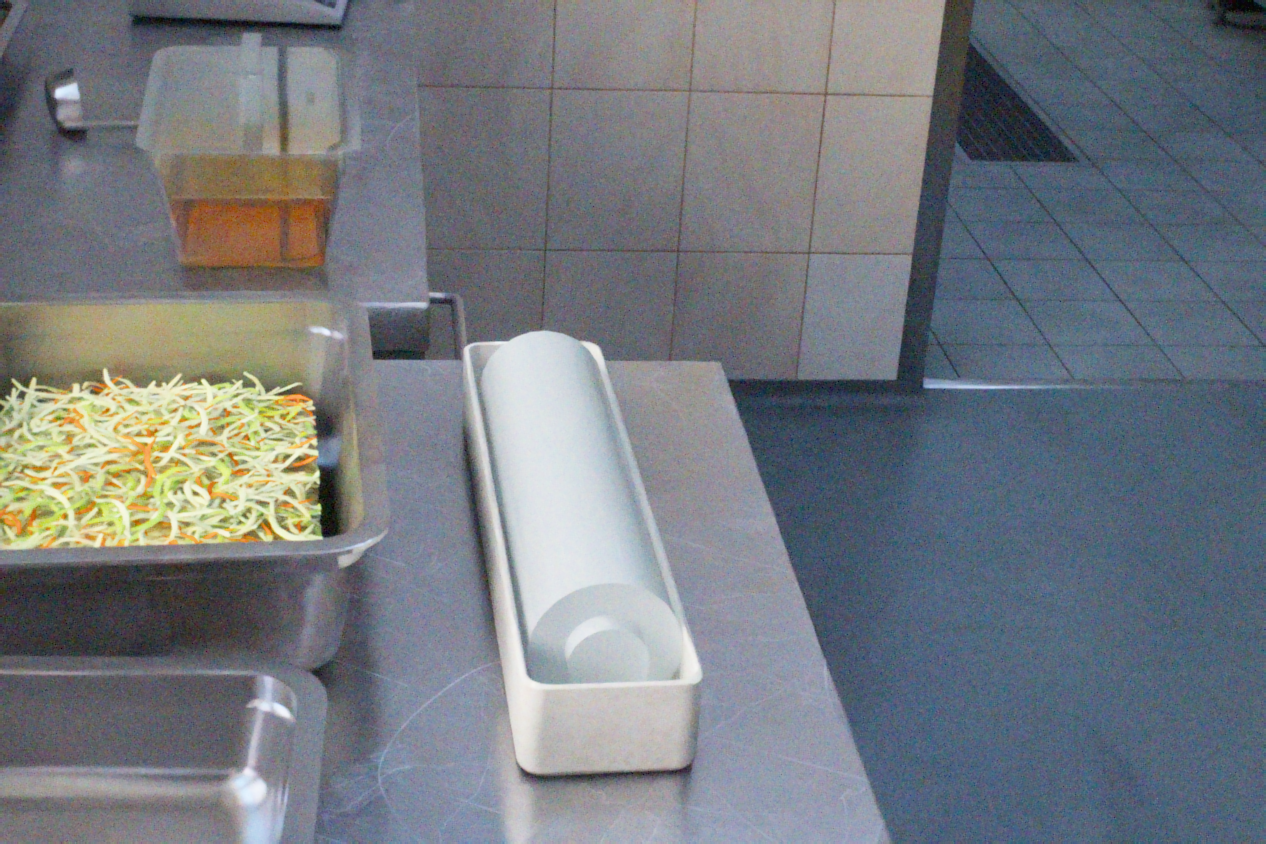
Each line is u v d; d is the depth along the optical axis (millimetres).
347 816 954
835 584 2816
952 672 2631
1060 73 5161
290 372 1264
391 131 1794
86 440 1143
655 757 989
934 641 2697
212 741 950
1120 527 3009
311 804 857
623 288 3213
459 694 1049
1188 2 5897
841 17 3049
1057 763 2462
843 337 3293
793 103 3103
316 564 994
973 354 3549
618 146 3105
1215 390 3467
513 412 1336
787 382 3317
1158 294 3847
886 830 968
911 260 3243
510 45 3016
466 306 3199
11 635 995
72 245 1517
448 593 1138
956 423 3297
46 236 1530
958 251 3994
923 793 2394
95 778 948
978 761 2457
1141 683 2632
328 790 971
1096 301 3799
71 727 943
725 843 951
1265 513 3073
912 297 3271
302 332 1257
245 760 953
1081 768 2456
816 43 3064
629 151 3111
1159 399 3422
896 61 3090
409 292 1471
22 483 1098
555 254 3175
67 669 938
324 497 1202
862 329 3290
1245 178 4491
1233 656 2703
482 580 1153
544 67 3037
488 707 1040
